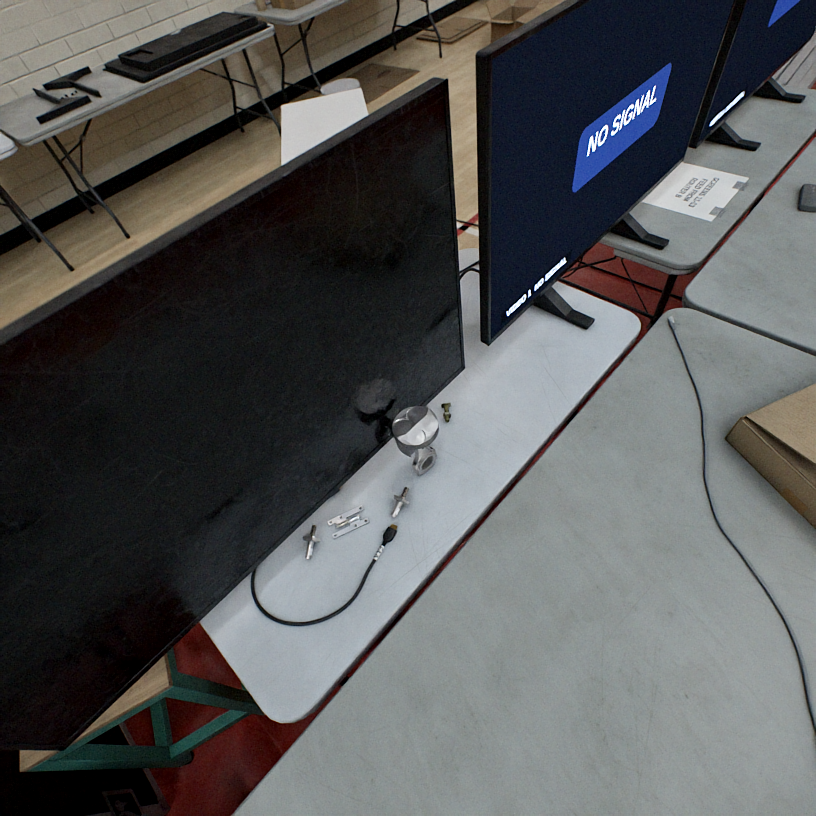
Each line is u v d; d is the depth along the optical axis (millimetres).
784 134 1617
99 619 637
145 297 468
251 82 4024
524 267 1027
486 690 772
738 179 1500
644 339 1165
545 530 916
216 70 3787
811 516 850
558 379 1127
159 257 457
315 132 1969
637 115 1057
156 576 675
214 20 3198
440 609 856
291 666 832
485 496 974
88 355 456
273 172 516
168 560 677
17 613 541
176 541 670
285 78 4218
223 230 492
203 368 558
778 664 741
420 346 881
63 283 3026
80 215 3549
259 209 509
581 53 790
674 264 1318
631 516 910
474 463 1023
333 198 572
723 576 826
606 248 2527
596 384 1137
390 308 759
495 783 701
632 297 2287
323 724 774
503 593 858
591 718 732
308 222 563
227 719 1330
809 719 697
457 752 729
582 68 814
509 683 774
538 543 903
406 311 794
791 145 1573
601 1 759
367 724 766
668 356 1124
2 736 616
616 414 1049
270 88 4164
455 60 4395
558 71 769
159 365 515
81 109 2721
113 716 939
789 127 1639
